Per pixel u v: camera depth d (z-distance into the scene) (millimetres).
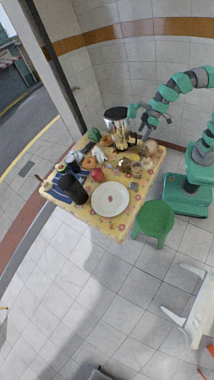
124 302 1071
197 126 1262
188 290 981
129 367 710
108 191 795
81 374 715
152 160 835
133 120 1723
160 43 730
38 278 1344
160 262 1177
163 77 1014
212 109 996
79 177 903
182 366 601
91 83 1363
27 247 1566
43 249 1508
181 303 940
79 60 1063
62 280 1289
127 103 1523
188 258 1123
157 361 693
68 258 1396
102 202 771
